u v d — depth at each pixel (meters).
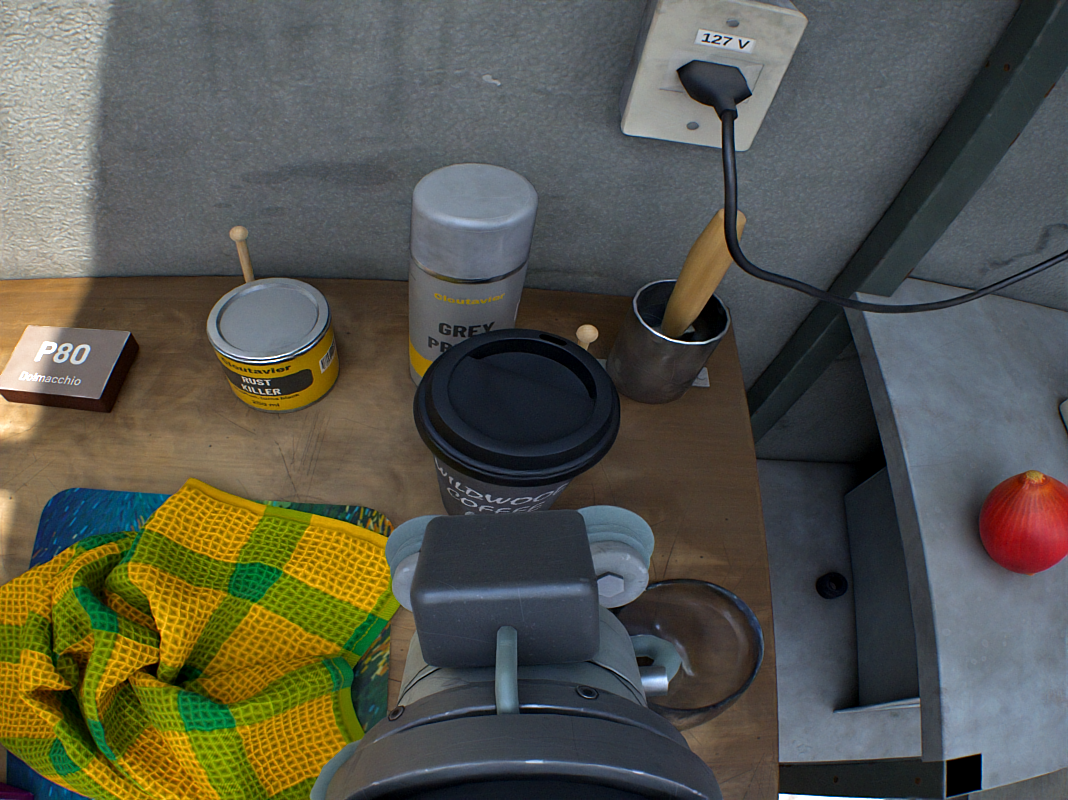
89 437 0.480
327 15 0.334
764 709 0.434
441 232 0.358
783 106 0.394
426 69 0.379
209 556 0.425
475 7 0.334
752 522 0.502
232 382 0.483
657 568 0.478
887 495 0.761
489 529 0.150
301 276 0.576
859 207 0.477
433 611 0.128
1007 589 0.407
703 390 0.555
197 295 0.554
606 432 0.360
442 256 0.375
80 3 0.293
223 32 0.337
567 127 0.426
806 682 0.757
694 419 0.540
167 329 0.534
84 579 0.370
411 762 0.100
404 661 0.430
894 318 0.515
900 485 0.453
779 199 0.479
